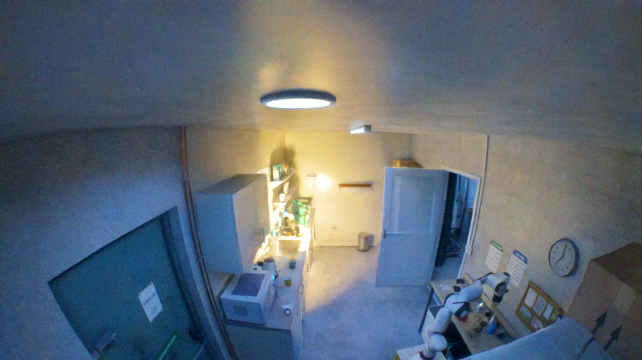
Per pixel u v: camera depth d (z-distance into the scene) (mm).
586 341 175
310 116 1229
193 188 1404
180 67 253
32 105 145
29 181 291
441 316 1258
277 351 1748
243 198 1589
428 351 1336
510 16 107
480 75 278
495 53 186
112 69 183
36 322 223
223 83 385
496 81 287
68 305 439
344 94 567
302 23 179
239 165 2244
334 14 162
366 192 4761
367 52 257
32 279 261
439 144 3111
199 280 1407
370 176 4676
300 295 2622
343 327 2698
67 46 88
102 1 67
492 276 1340
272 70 335
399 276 3477
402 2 132
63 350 290
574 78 158
